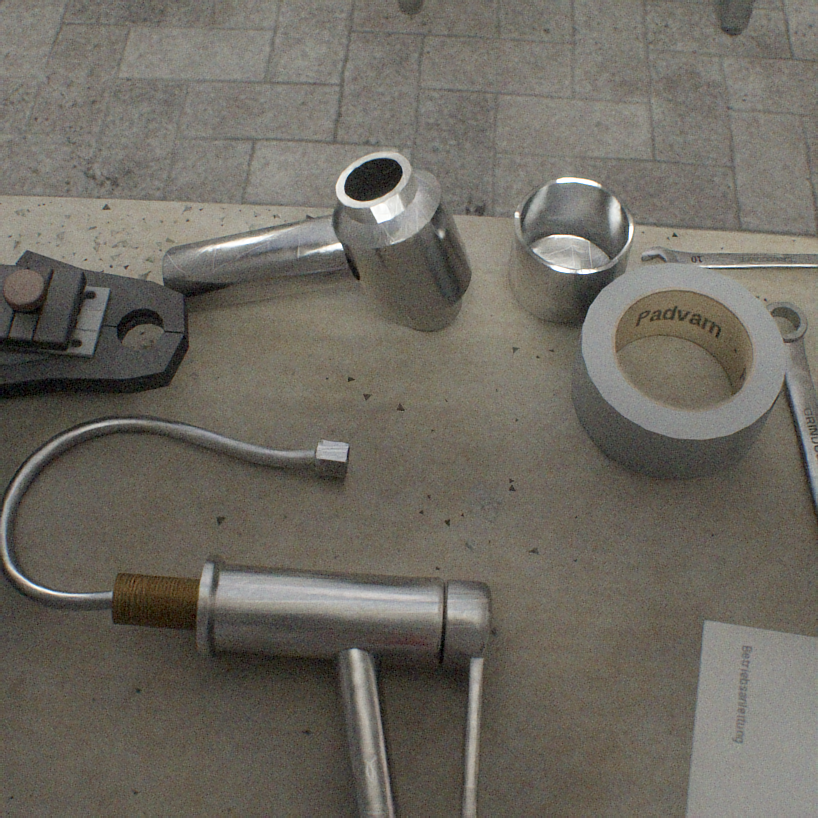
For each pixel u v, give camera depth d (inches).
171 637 23.92
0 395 25.24
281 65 74.47
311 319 27.67
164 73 74.16
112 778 22.50
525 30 76.14
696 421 24.20
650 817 22.21
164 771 22.59
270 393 26.70
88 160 70.65
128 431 26.10
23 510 25.26
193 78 73.93
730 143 71.58
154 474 25.70
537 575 24.63
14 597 24.29
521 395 26.71
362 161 24.92
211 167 70.35
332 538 25.01
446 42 75.53
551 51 75.22
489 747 22.88
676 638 23.96
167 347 25.33
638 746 22.88
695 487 25.62
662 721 23.13
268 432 26.22
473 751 21.82
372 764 21.65
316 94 73.24
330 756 22.78
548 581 24.56
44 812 22.15
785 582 24.55
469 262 26.56
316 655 22.71
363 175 25.09
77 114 72.48
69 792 22.35
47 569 24.60
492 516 25.25
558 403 26.62
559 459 25.94
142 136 71.56
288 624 22.34
